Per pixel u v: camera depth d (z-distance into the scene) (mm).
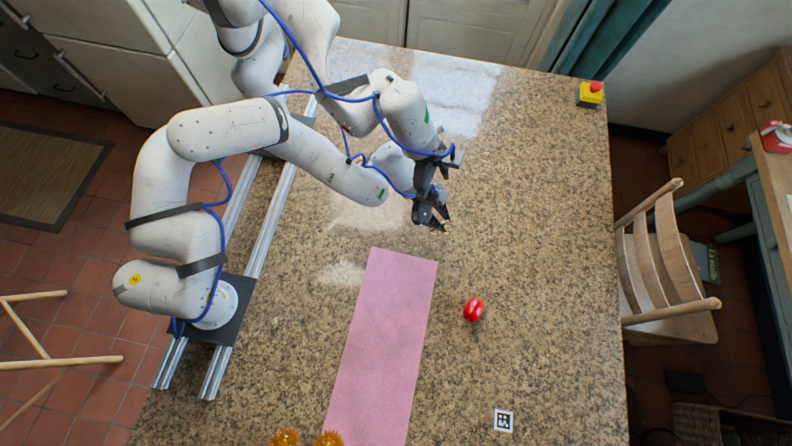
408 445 822
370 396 859
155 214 596
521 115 1230
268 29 805
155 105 1812
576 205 1094
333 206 1064
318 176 715
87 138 2060
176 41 1475
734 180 1423
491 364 900
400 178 787
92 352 1606
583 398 875
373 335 916
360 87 617
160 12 1363
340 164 696
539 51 1784
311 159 704
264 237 985
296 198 1070
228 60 1865
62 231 1832
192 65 1600
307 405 848
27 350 1600
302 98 1227
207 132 559
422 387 873
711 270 1842
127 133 2090
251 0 511
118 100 1841
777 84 1487
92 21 1347
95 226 1850
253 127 587
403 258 1003
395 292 963
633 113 2026
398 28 1897
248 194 1070
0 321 1646
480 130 1197
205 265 611
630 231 1944
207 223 619
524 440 834
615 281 999
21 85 1988
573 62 1486
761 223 1288
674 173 1978
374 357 895
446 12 1757
